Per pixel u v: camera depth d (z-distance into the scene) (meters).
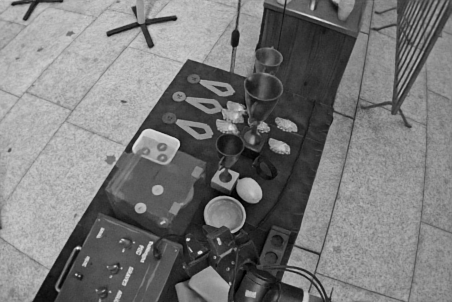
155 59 2.619
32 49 2.660
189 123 1.342
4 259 1.712
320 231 1.823
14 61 2.577
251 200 1.131
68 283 0.895
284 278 1.676
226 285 0.997
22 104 2.328
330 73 1.731
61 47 2.674
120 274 0.924
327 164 2.059
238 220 1.129
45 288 0.967
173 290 1.002
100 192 1.164
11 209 1.883
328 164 2.059
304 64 1.756
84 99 2.371
